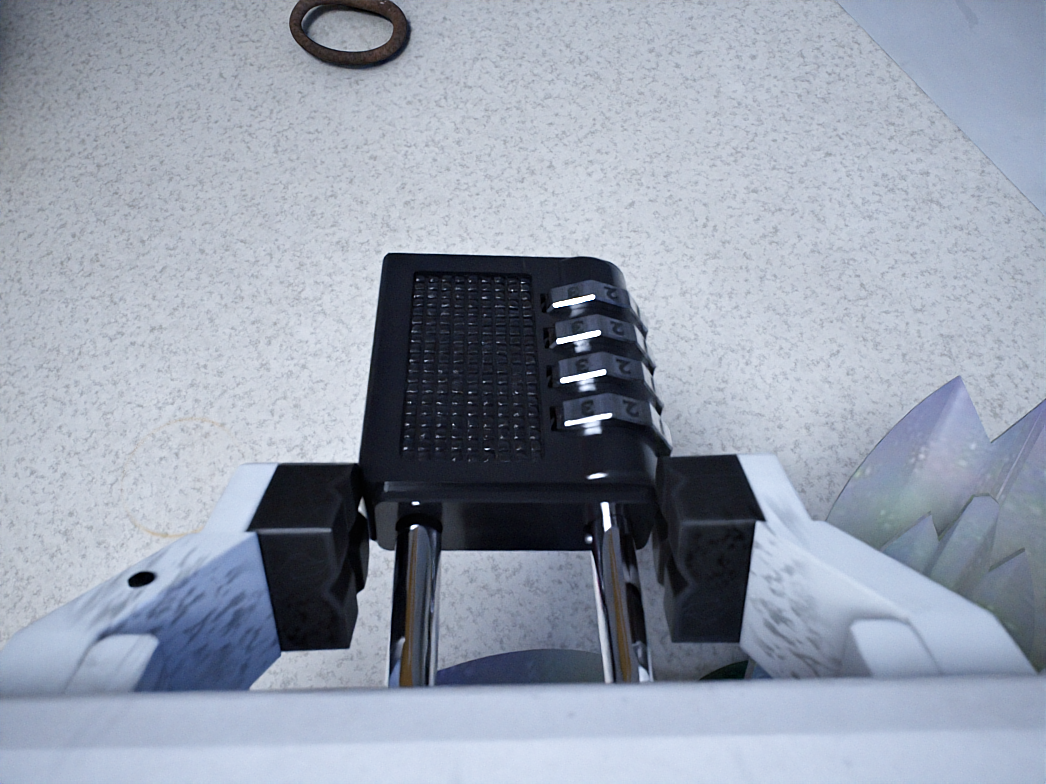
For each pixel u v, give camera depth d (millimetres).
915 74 355
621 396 115
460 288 134
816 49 299
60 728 56
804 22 304
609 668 97
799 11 307
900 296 259
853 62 295
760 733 55
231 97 312
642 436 114
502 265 138
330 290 276
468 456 110
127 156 305
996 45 356
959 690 59
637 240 274
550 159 290
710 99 294
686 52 303
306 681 228
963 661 70
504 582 234
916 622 75
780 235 270
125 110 314
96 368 272
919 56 357
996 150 336
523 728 56
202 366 269
